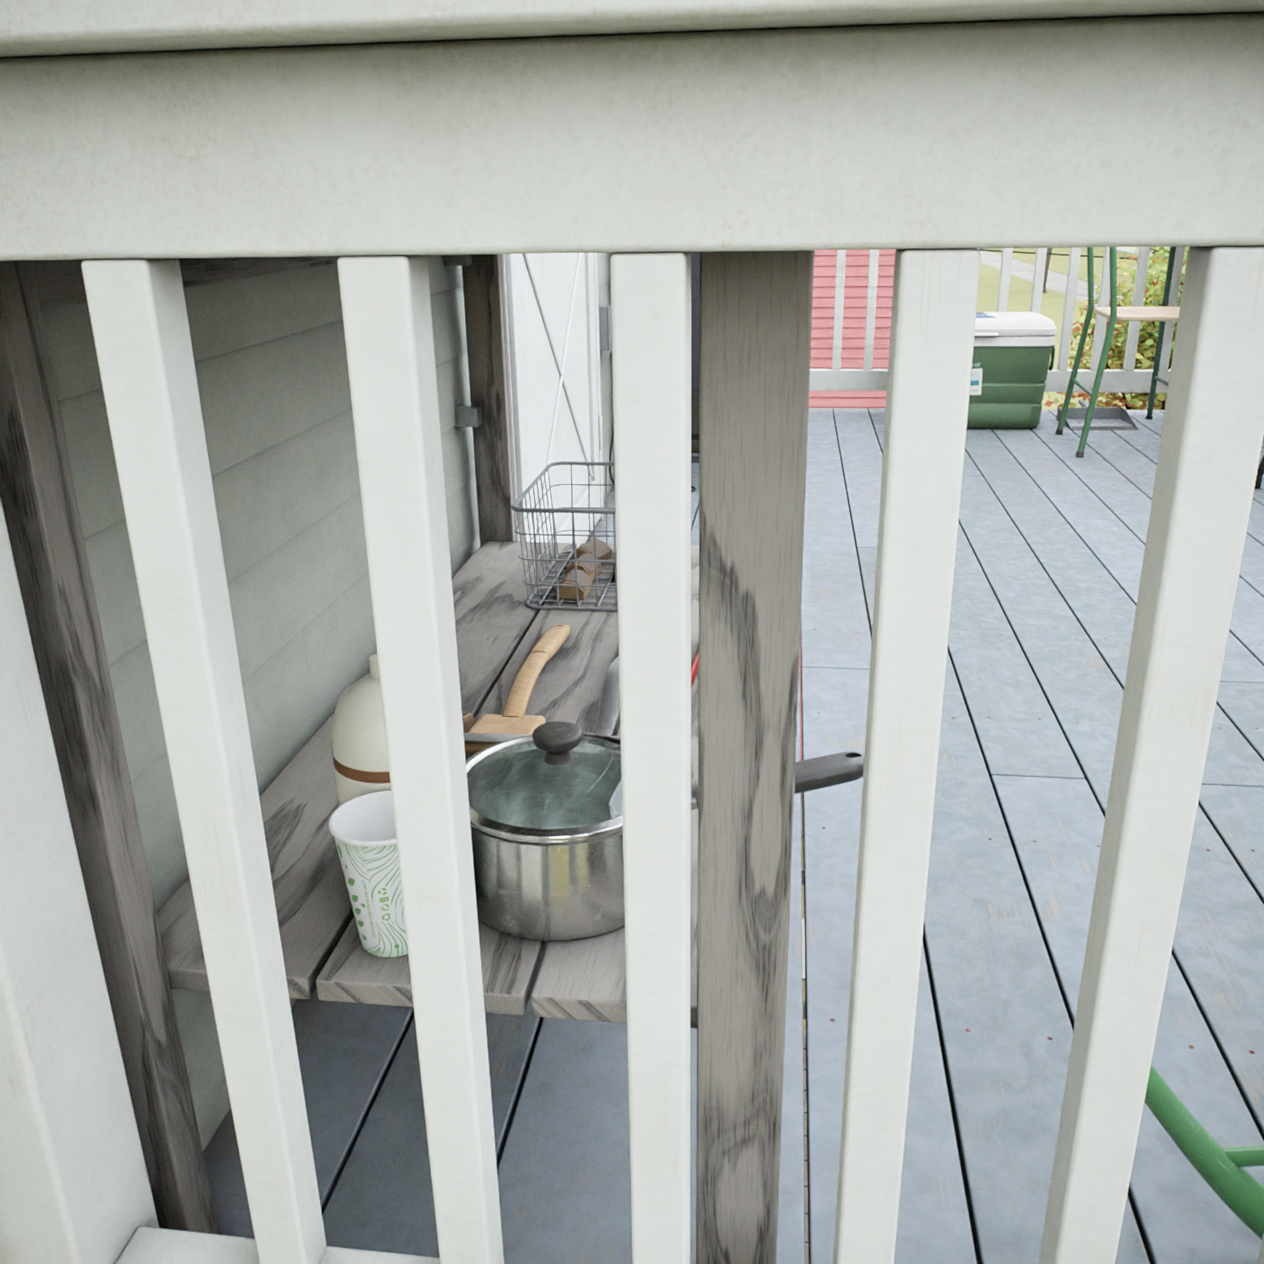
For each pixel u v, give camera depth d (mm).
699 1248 859
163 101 511
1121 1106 636
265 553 1194
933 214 486
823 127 480
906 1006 631
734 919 752
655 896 627
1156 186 471
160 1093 876
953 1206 1028
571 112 491
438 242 517
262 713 1204
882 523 547
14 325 683
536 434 2398
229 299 1104
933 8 428
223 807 644
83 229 536
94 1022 766
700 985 774
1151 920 593
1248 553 2826
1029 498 3360
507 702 1240
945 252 493
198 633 607
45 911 711
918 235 490
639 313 519
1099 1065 628
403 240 519
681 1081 670
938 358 509
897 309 506
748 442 640
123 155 522
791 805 717
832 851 1584
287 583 1256
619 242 507
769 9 432
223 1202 1045
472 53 488
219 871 660
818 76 473
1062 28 456
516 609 1639
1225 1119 1117
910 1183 1052
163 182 524
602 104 488
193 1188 930
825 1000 1293
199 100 509
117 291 547
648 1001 653
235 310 1116
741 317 617
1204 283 487
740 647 684
